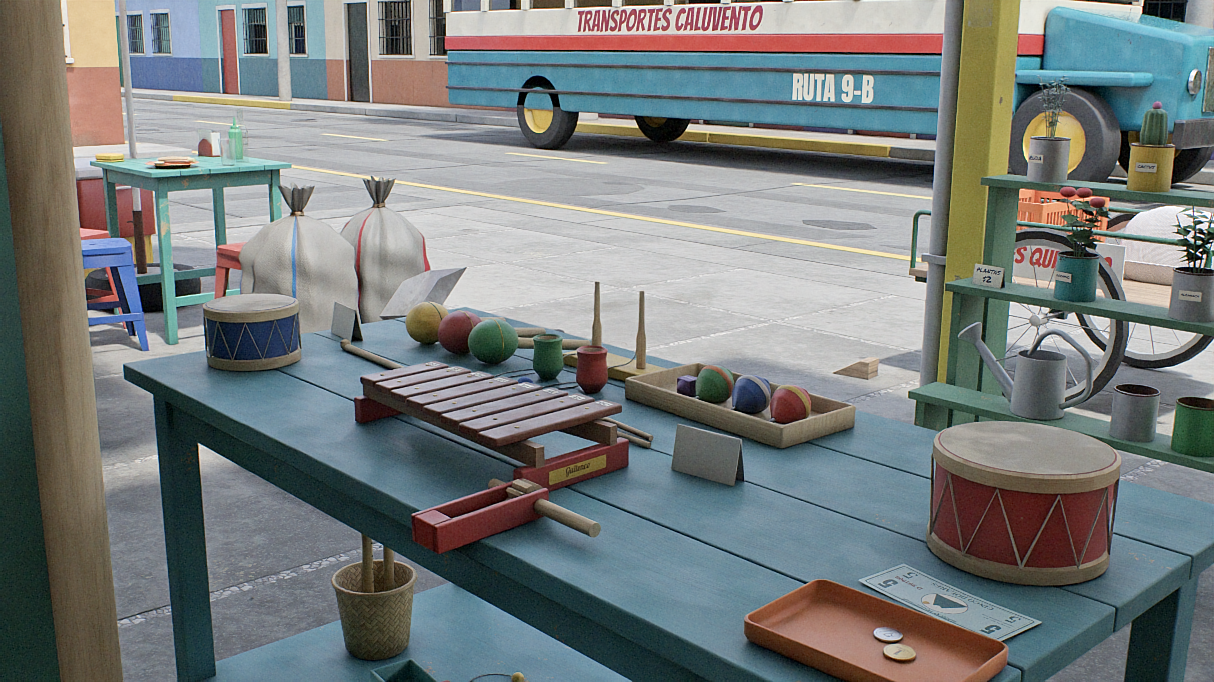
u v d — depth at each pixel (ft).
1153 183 9.883
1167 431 13.301
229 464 12.008
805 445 5.057
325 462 4.798
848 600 3.557
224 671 6.690
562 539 4.062
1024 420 9.933
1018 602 3.608
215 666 6.640
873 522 4.228
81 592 5.112
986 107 11.475
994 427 4.103
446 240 26.322
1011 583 3.739
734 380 5.811
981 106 11.512
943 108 11.896
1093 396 14.662
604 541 4.048
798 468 4.776
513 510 4.122
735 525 4.191
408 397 4.926
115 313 18.203
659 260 24.009
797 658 3.232
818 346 17.069
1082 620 3.492
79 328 4.917
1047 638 3.384
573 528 4.040
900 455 4.935
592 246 25.665
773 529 4.158
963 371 11.020
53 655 6.403
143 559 9.741
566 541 4.046
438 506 4.081
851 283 21.781
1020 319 18.931
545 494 4.208
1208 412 8.909
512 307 19.535
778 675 3.180
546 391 4.987
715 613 3.532
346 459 4.836
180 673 6.613
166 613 8.827
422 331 6.619
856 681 3.103
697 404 5.344
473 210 31.306
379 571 7.115
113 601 5.262
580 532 4.023
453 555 4.423
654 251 25.088
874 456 4.920
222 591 9.202
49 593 6.331
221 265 16.193
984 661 3.234
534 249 25.216
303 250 13.980
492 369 6.224
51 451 4.955
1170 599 4.328
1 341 5.946
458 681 6.618
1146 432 9.327
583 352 5.734
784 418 5.195
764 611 3.429
